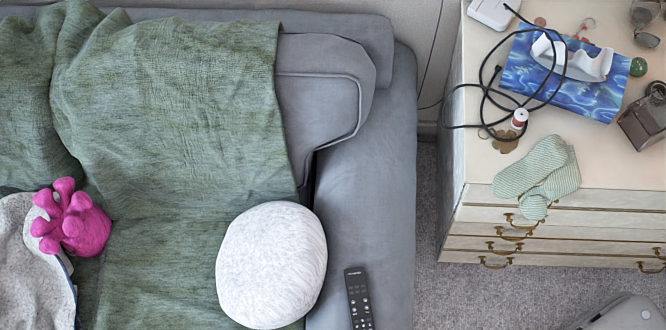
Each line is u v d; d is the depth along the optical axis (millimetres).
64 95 1654
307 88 1627
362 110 1687
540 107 1556
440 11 1770
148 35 1644
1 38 1682
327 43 1650
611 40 1650
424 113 2343
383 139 1800
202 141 1694
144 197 1843
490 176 1539
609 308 2054
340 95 1638
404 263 1725
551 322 2230
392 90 1852
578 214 1695
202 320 1781
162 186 1785
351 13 1783
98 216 1785
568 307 2245
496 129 1576
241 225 1773
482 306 2251
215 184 1784
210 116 1651
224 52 1602
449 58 2032
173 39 1628
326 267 1691
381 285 1677
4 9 1800
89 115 1669
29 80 1671
